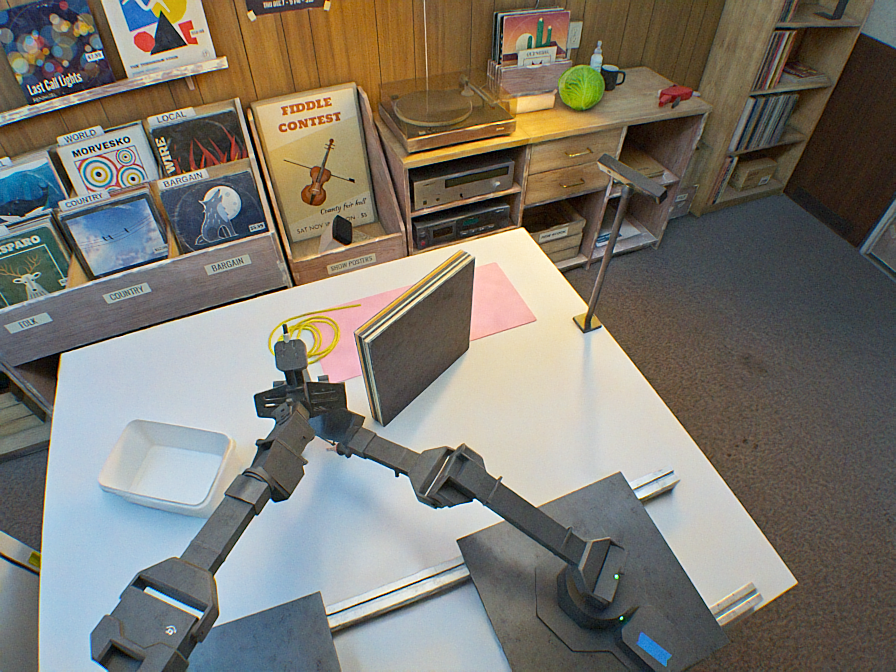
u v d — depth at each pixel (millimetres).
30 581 956
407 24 1842
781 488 1800
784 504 1757
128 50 1502
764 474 1842
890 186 2466
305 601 854
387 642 850
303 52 1774
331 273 1967
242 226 1713
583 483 1051
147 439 1088
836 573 1572
